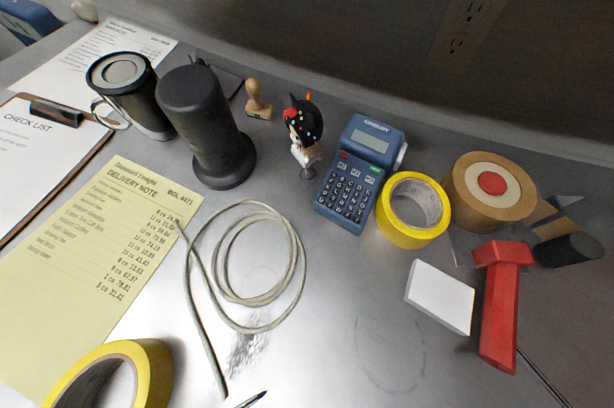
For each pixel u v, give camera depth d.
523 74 0.376
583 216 0.387
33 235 0.394
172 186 0.428
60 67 0.567
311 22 0.444
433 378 0.298
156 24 0.638
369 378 0.298
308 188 0.421
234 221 0.388
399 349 0.311
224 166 0.399
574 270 0.353
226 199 0.415
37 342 0.330
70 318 0.340
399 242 0.356
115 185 0.431
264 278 0.353
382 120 0.490
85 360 0.277
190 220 0.399
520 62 0.367
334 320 0.326
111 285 0.356
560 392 0.296
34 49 0.593
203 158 0.378
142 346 0.282
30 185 0.429
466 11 0.342
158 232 0.390
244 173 0.421
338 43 0.449
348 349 0.311
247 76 0.561
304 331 0.321
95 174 0.443
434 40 0.380
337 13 0.413
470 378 0.299
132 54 0.404
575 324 0.325
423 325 0.322
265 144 0.469
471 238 0.371
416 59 0.414
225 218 0.399
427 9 0.360
